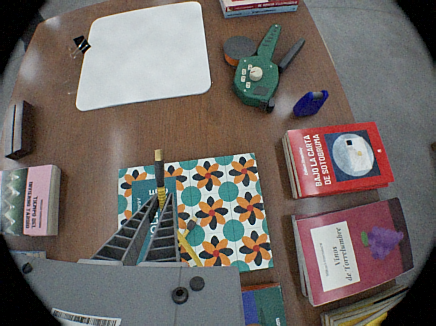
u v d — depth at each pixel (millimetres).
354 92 1461
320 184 350
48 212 355
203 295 73
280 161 407
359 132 378
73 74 490
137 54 495
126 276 80
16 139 398
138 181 382
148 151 420
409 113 1402
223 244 345
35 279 72
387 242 317
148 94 457
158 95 455
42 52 524
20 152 401
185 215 361
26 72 504
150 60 487
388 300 287
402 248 312
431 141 1329
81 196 394
